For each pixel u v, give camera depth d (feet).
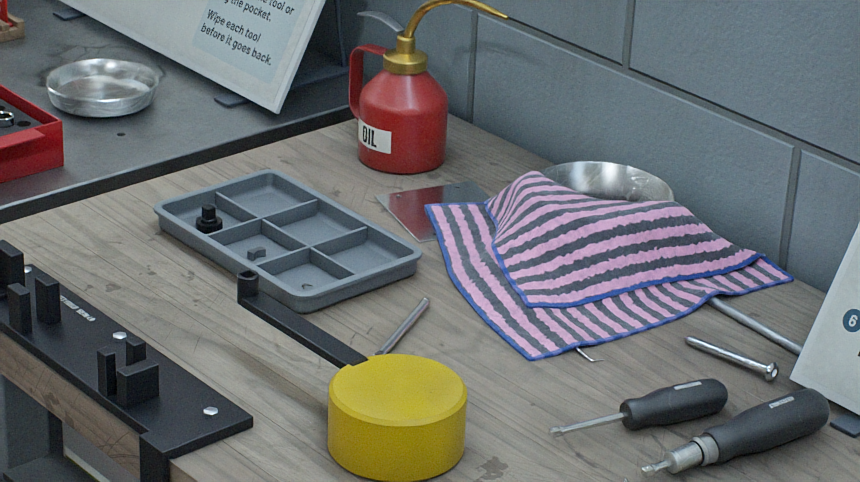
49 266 5.659
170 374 5.095
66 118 6.583
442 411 4.724
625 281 5.596
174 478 4.810
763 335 5.462
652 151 6.121
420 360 4.932
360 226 5.844
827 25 5.484
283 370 5.200
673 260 5.688
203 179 6.209
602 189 6.022
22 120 6.273
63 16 7.375
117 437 4.973
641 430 5.009
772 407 4.917
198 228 5.855
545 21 6.323
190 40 6.948
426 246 5.863
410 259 5.631
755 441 4.873
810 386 5.159
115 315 5.424
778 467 4.883
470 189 6.207
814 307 5.623
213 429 4.873
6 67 6.952
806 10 5.525
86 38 7.224
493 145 6.526
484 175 6.317
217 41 6.857
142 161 6.309
